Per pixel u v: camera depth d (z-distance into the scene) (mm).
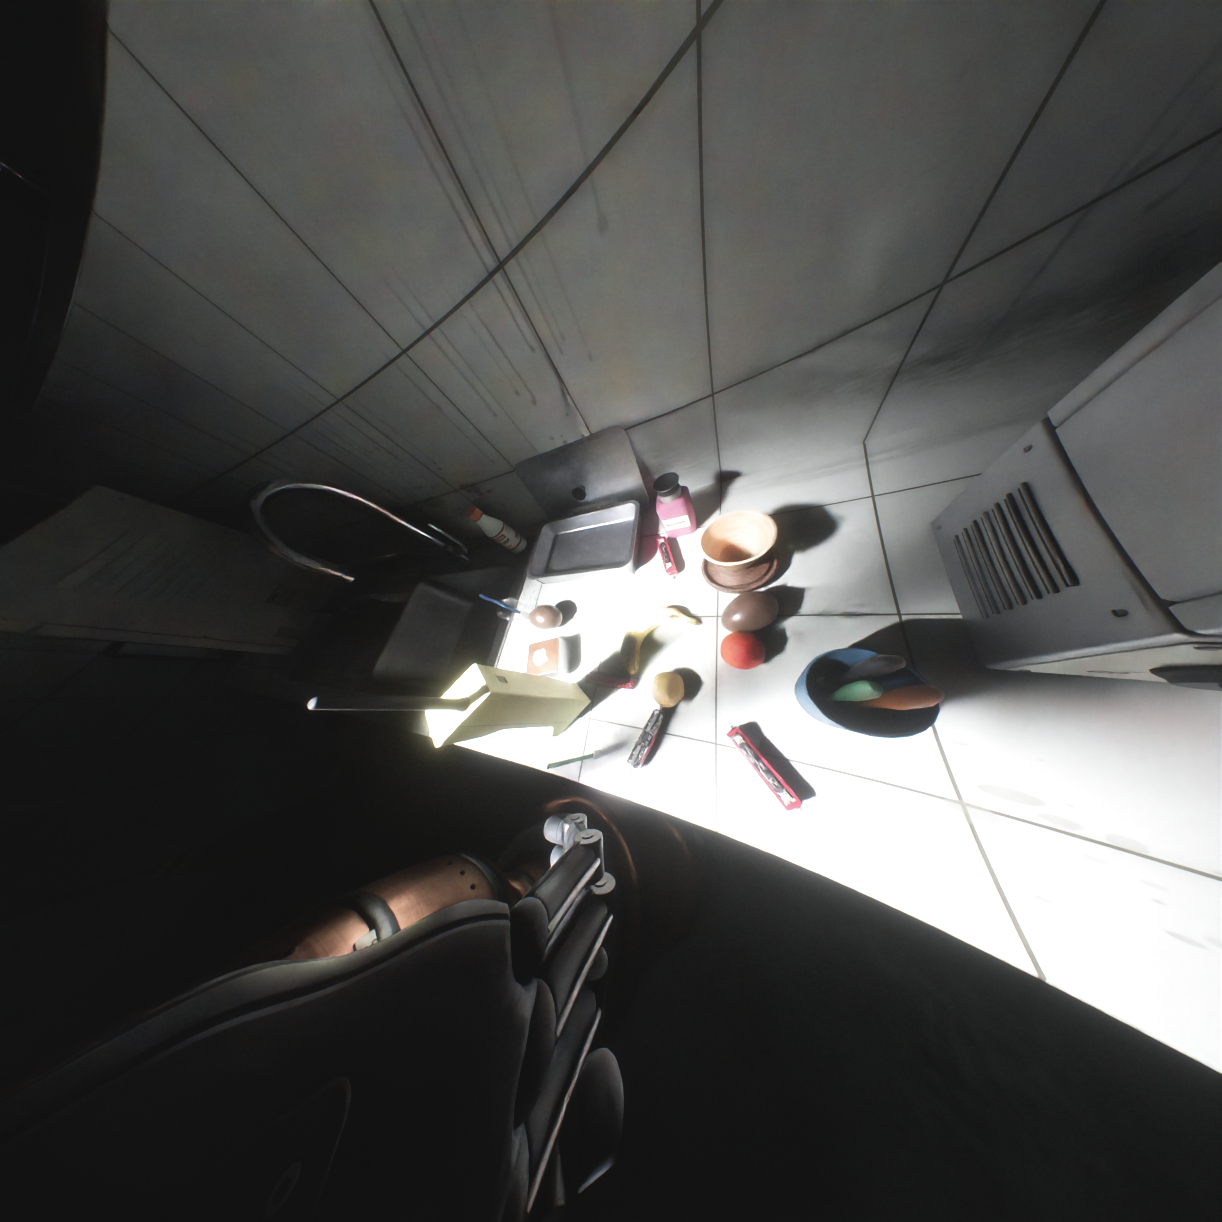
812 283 304
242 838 1608
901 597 339
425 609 917
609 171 267
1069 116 251
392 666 836
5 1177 54
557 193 280
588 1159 90
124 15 280
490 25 240
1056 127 253
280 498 834
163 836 1530
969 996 721
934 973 741
